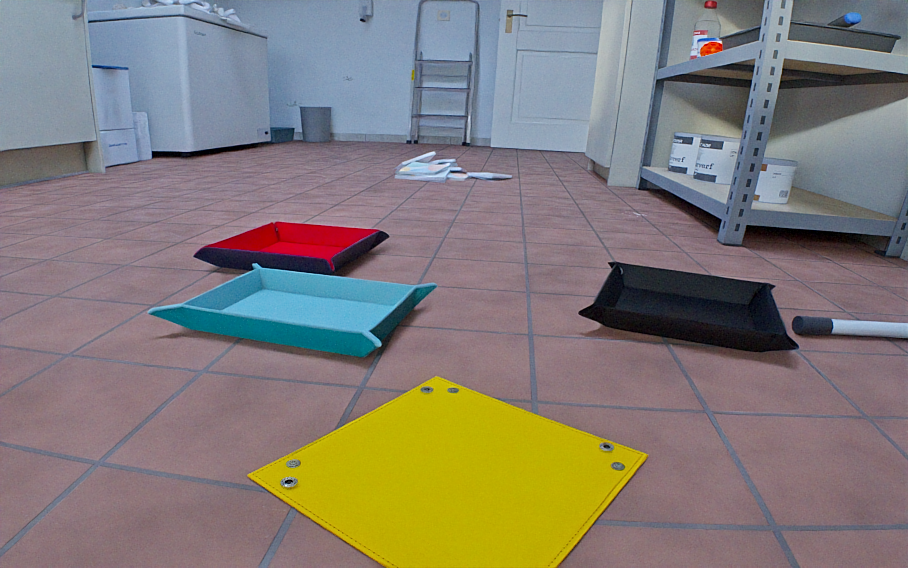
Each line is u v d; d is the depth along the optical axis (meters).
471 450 0.384
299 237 0.939
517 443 0.394
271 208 1.263
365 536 0.296
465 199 1.474
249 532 0.296
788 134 1.563
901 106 1.039
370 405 0.443
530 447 0.389
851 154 1.234
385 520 0.310
